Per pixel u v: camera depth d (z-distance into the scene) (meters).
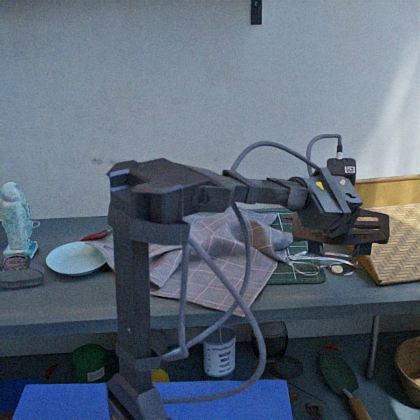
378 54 1.257
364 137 1.334
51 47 1.191
